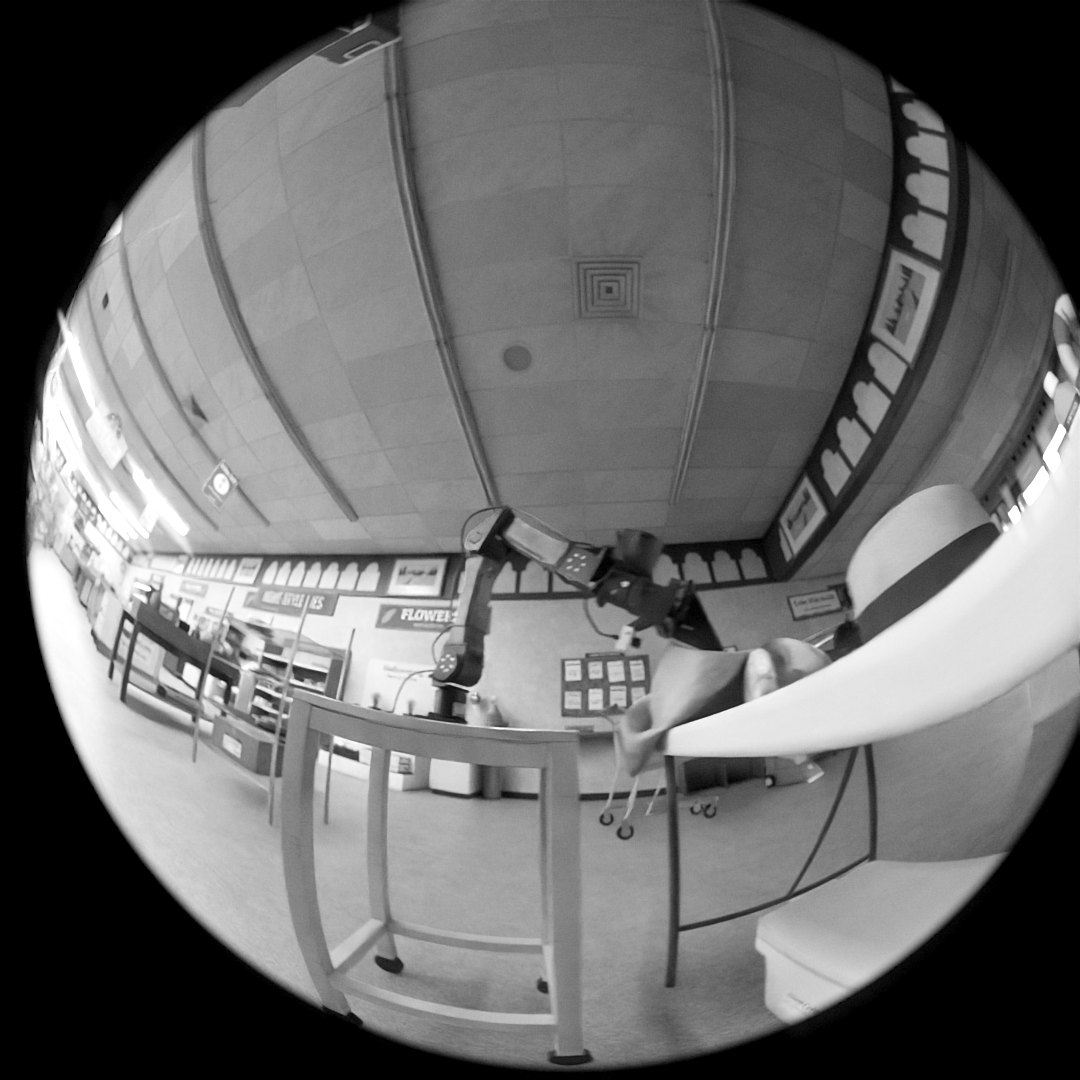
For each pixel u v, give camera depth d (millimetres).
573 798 323
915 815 464
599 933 487
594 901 728
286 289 1891
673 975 204
